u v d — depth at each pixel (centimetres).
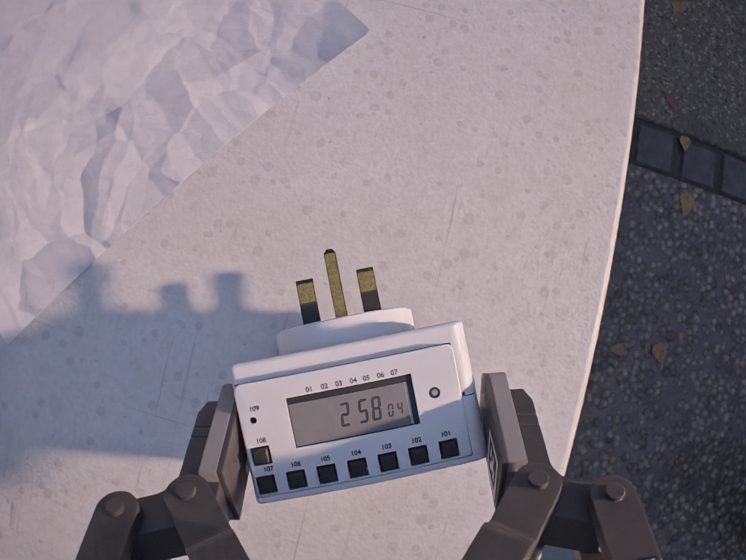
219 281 23.9
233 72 25.0
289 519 22.7
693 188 102.9
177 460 22.9
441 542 22.8
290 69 25.1
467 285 24.2
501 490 14.8
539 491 13.2
